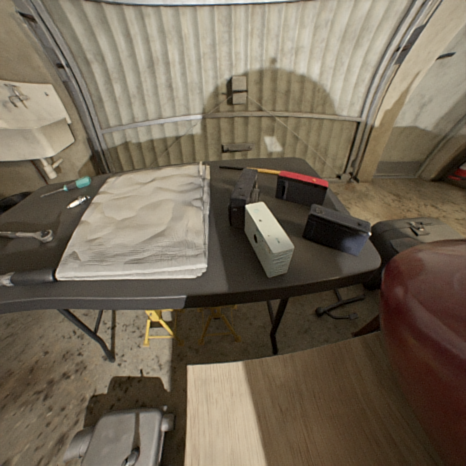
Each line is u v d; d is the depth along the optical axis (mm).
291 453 150
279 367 202
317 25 1081
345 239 340
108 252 349
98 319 732
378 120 1510
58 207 515
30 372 800
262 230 324
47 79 1142
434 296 110
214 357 862
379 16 1091
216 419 167
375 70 1262
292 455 149
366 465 148
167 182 528
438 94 1547
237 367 206
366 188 1883
